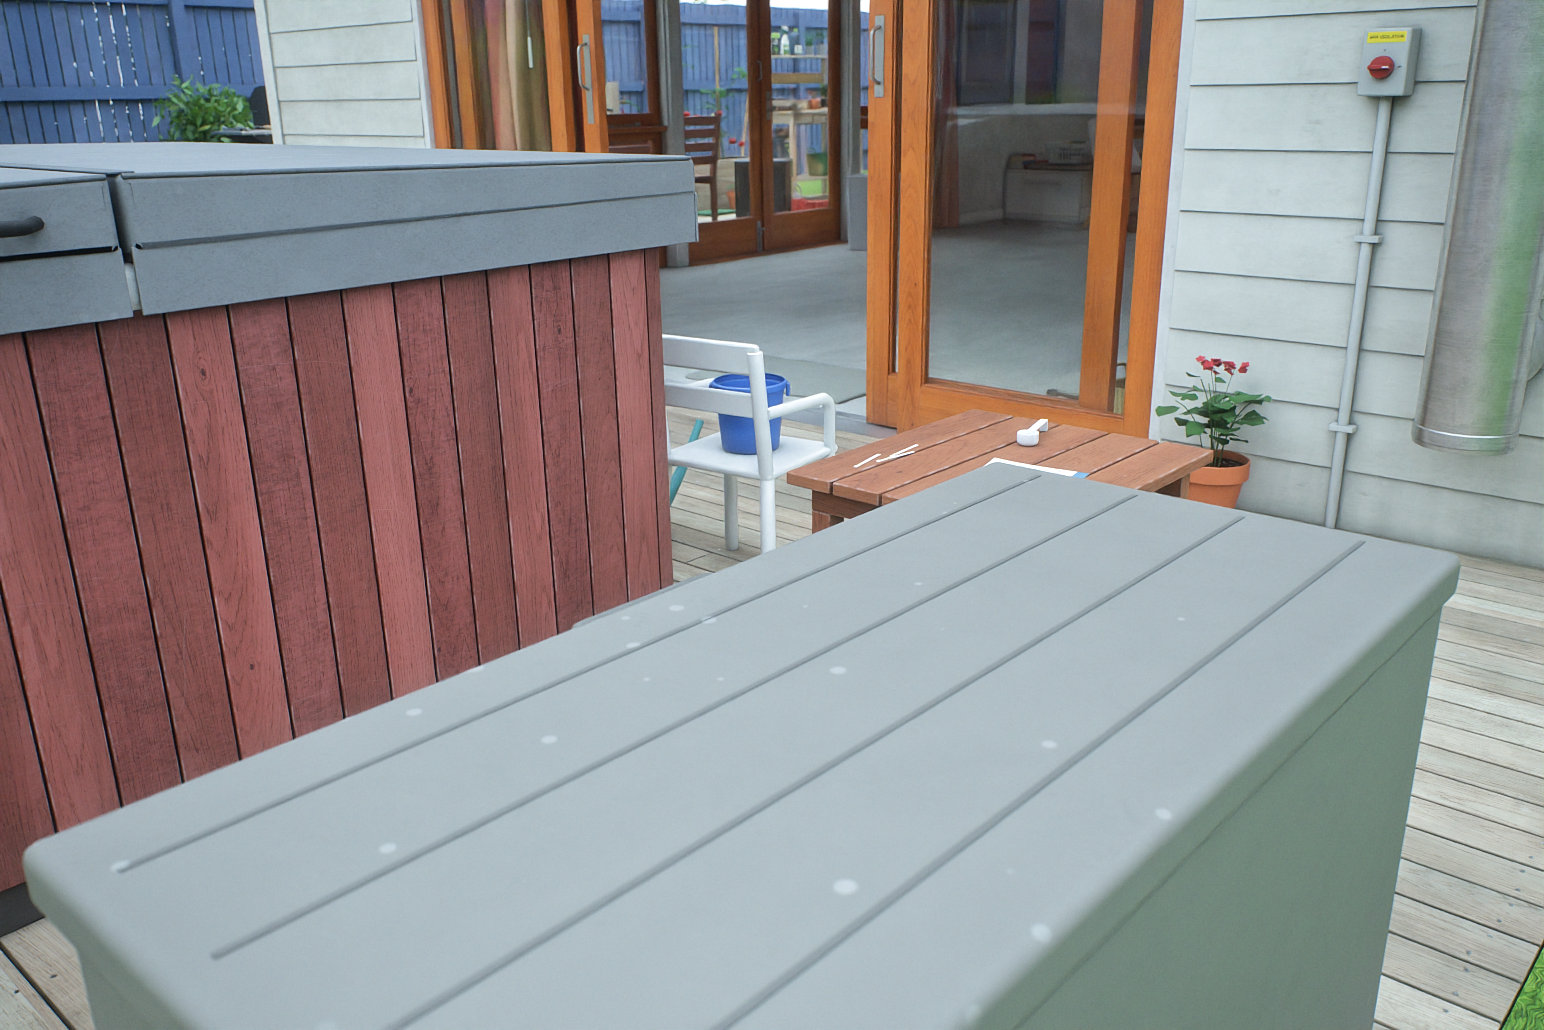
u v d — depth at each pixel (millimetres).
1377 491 3082
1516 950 1622
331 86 5692
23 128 9492
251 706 1883
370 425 1934
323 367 1857
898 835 799
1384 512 3081
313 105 5836
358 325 1885
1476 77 2517
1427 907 1709
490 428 2102
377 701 2046
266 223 1723
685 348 2619
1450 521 2986
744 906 732
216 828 819
